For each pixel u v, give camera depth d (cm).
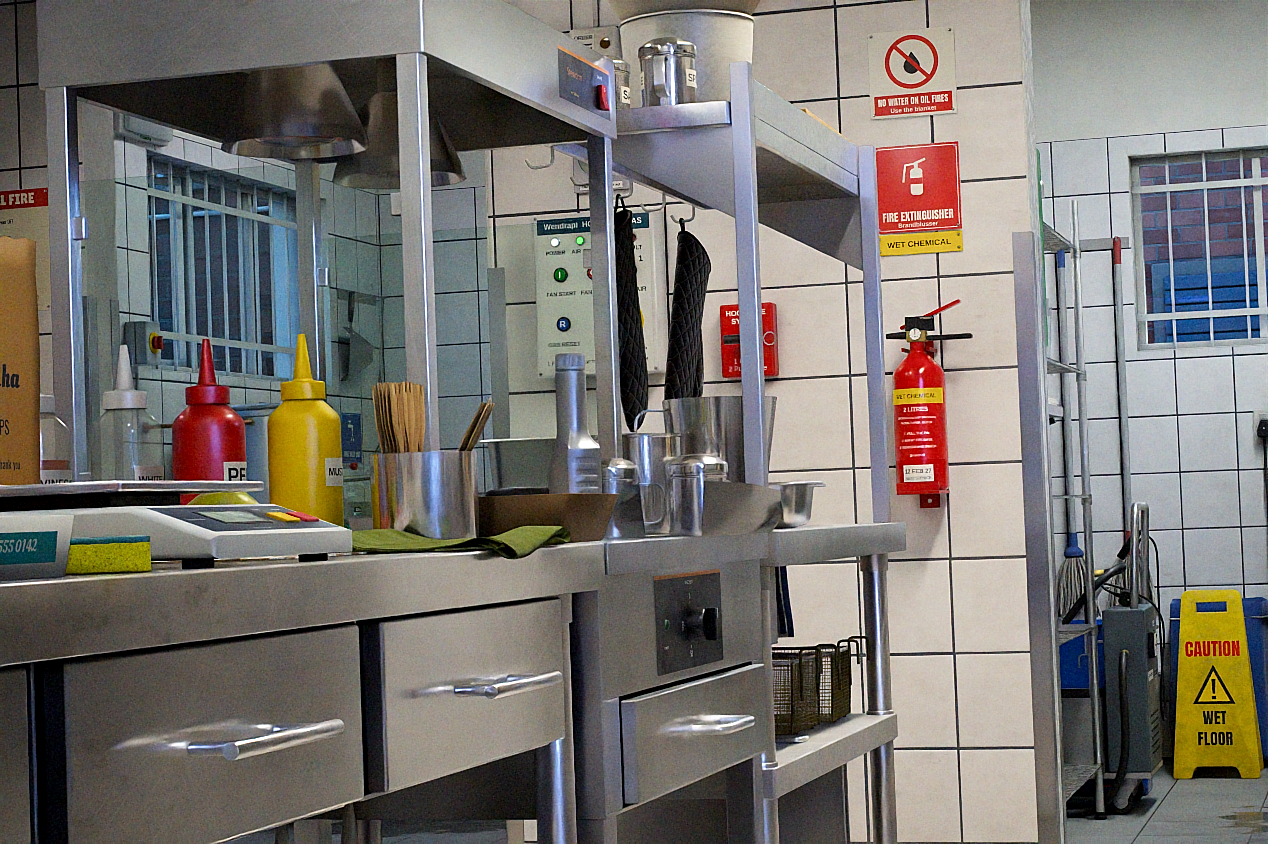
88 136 596.6
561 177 558.5
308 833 316.8
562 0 559.6
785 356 542.2
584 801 242.4
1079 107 893.4
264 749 161.2
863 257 392.8
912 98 535.3
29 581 141.4
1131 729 722.5
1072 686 774.3
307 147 280.7
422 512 235.3
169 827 157.3
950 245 531.9
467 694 205.8
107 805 149.9
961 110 532.4
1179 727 814.4
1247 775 804.7
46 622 140.7
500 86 271.3
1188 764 811.0
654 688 308.6
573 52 296.7
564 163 558.4
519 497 248.0
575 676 243.0
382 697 191.9
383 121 296.5
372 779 191.9
